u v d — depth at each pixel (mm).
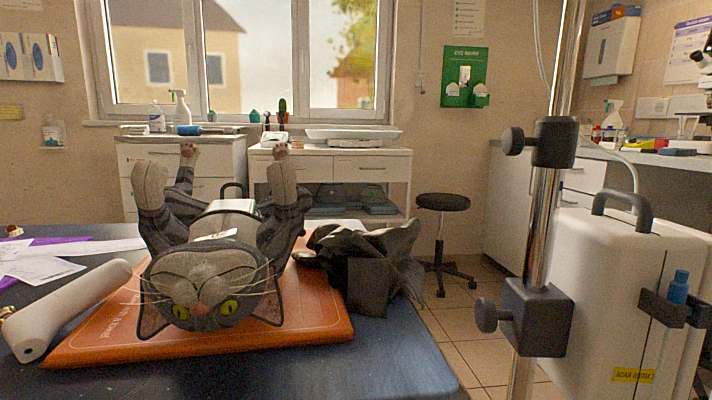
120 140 1653
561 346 384
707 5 1670
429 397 321
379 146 1969
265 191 2299
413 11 2192
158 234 398
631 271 328
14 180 2102
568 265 388
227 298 291
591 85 2257
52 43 1935
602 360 349
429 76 2291
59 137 2029
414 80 2284
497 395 1355
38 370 342
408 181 1934
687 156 1262
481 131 2418
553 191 364
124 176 1682
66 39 1981
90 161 2134
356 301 446
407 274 577
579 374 367
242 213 447
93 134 2104
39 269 560
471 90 2339
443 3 2205
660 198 1601
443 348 1633
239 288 292
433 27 2228
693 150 1268
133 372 342
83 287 411
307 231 737
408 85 2286
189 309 282
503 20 2276
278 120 2220
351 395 318
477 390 1379
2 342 384
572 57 340
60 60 1992
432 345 392
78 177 2145
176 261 285
